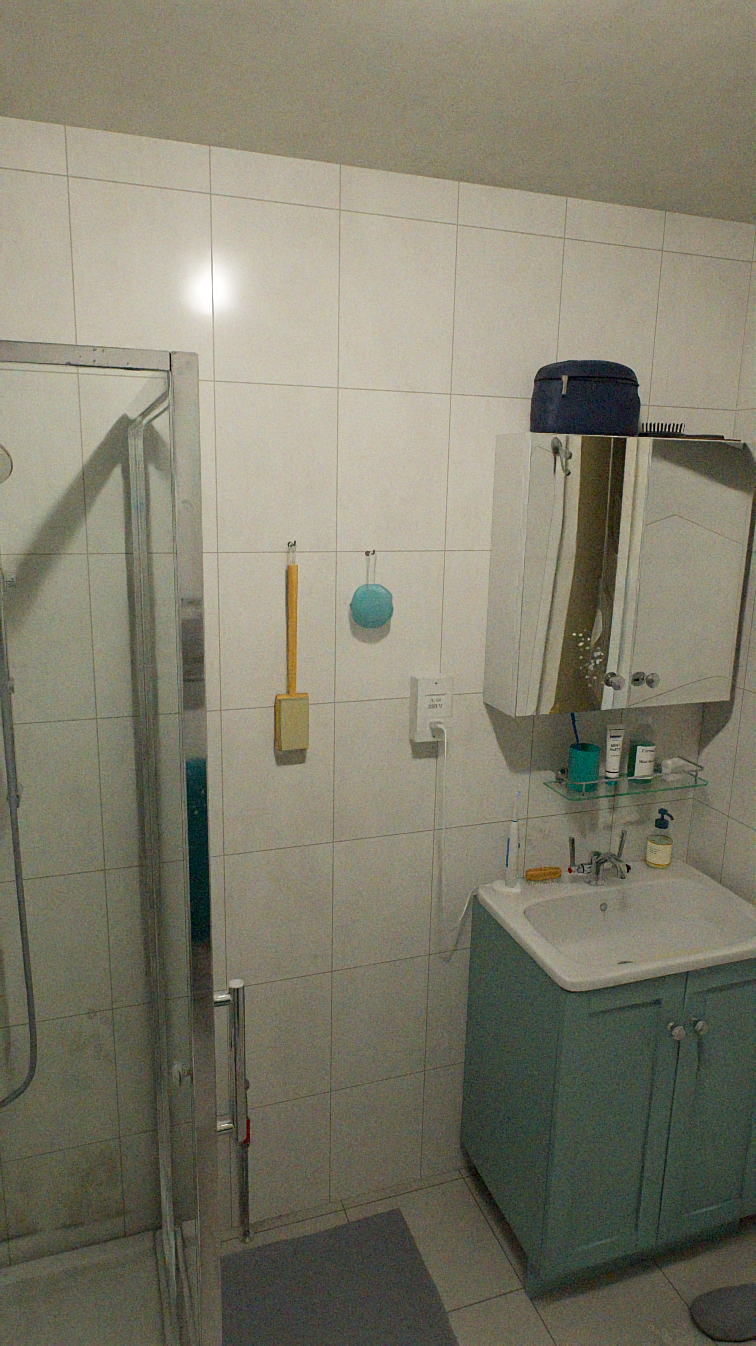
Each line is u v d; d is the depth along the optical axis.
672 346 1.934
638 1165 1.863
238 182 1.569
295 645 1.769
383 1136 2.157
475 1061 2.110
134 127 1.465
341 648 1.834
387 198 1.662
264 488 1.707
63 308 1.522
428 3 1.069
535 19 1.101
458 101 1.342
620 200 1.792
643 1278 1.958
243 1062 1.144
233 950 1.907
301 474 1.725
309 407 1.701
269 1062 2.001
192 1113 1.064
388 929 2.028
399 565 1.836
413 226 1.689
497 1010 1.976
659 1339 1.817
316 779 1.882
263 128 1.460
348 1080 2.085
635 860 2.228
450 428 1.806
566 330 1.843
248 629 1.759
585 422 1.754
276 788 1.856
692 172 1.624
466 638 1.926
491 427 1.835
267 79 1.281
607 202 1.806
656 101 1.328
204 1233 1.084
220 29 1.140
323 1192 2.135
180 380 0.853
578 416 1.747
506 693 1.858
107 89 1.323
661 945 2.060
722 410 2.015
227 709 1.781
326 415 1.715
